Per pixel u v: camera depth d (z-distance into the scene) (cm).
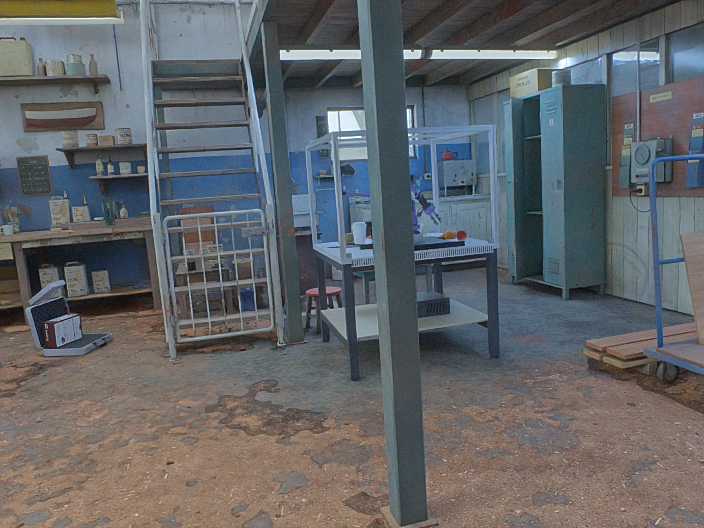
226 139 599.2
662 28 381.5
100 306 564.2
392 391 164.6
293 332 385.5
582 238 455.2
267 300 546.1
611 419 236.2
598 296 465.4
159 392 307.9
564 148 439.4
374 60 149.8
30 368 369.0
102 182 564.0
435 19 398.1
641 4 379.4
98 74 532.7
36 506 197.3
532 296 483.1
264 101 491.4
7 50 513.4
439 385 290.4
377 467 210.7
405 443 167.9
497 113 615.4
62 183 560.3
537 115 494.9
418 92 651.7
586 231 455.4
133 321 492.4
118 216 579.3
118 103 564.9
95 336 425.1
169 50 571.5
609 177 450.3
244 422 259.4
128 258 587.5
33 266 562.9
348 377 312.1
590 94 439.6
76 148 533.6
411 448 168.7
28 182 550.8
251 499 194.2
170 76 512.0
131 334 445.2
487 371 306.0
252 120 443.8
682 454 202.8
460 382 292.5
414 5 382.3
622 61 576.9
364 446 228.4
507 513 175.8
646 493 180.3
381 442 230.9
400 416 166.2
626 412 241.8
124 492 203.9
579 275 459.2
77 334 417.0
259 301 516.0
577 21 445.1
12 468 227.5
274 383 310.4
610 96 445.6
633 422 231.8
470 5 351.7
